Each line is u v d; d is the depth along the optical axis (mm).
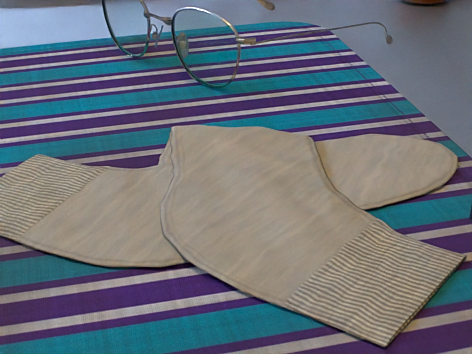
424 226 324
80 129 408
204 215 325
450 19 565
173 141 371
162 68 479
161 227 323
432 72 479
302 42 514
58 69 481
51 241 315
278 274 293
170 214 327
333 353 260
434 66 487
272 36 525
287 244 307
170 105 432
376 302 278
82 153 385
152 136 400
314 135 398
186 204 332
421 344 263
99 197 344
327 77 462
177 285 293
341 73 467
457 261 299
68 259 308
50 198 344
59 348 264
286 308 281
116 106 432
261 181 346
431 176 355
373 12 580
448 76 473
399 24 556
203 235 313
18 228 324
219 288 291
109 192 348
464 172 363
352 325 269
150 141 395
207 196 336
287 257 301
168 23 452
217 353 261
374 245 309
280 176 350
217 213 326
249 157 362
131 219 328
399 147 379
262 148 368
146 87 454
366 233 315
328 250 304
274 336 268
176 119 416
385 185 349
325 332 269
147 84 458
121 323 275
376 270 295
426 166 363
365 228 317
